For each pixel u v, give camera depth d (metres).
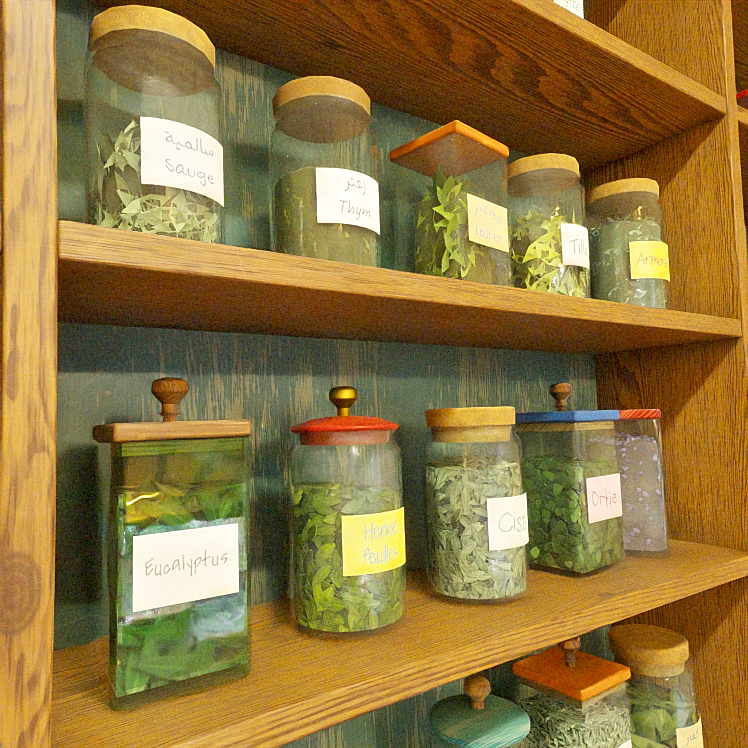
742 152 0.815
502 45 0.561
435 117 0.688
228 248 0.340
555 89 0.639
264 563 0.539
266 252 0.354
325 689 0.359
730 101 0.712
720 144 0.714
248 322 0.485
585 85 0.634
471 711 0.526
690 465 0.735
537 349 0.753
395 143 0.666
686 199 0.745
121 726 0.325
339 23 0.522
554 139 0.753
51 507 0.278
